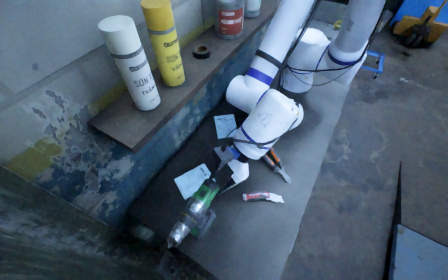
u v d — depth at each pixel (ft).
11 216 1.457
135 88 1.548
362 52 2.859
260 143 1.674
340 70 3.148
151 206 2.671
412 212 5.160
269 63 1.997
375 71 8.348
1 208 1.380
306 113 3.635
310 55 3.360
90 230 2.226
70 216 1.911
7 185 1.354
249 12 2.708
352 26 2.497
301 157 3.107
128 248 3.124
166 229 2.507
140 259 3.672
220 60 2.200
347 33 2.620
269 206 2.673
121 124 1.677
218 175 2.930
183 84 1.970
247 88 2.089
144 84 1.549
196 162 3.053
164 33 1.531
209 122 3.510
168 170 2.975
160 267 4.633
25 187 1.457
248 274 2.240
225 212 2.628
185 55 2.254
